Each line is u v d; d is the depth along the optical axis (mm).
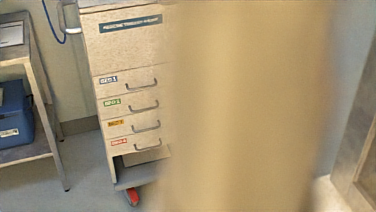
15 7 1706
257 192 97
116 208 1825
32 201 1864
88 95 2081
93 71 1335
